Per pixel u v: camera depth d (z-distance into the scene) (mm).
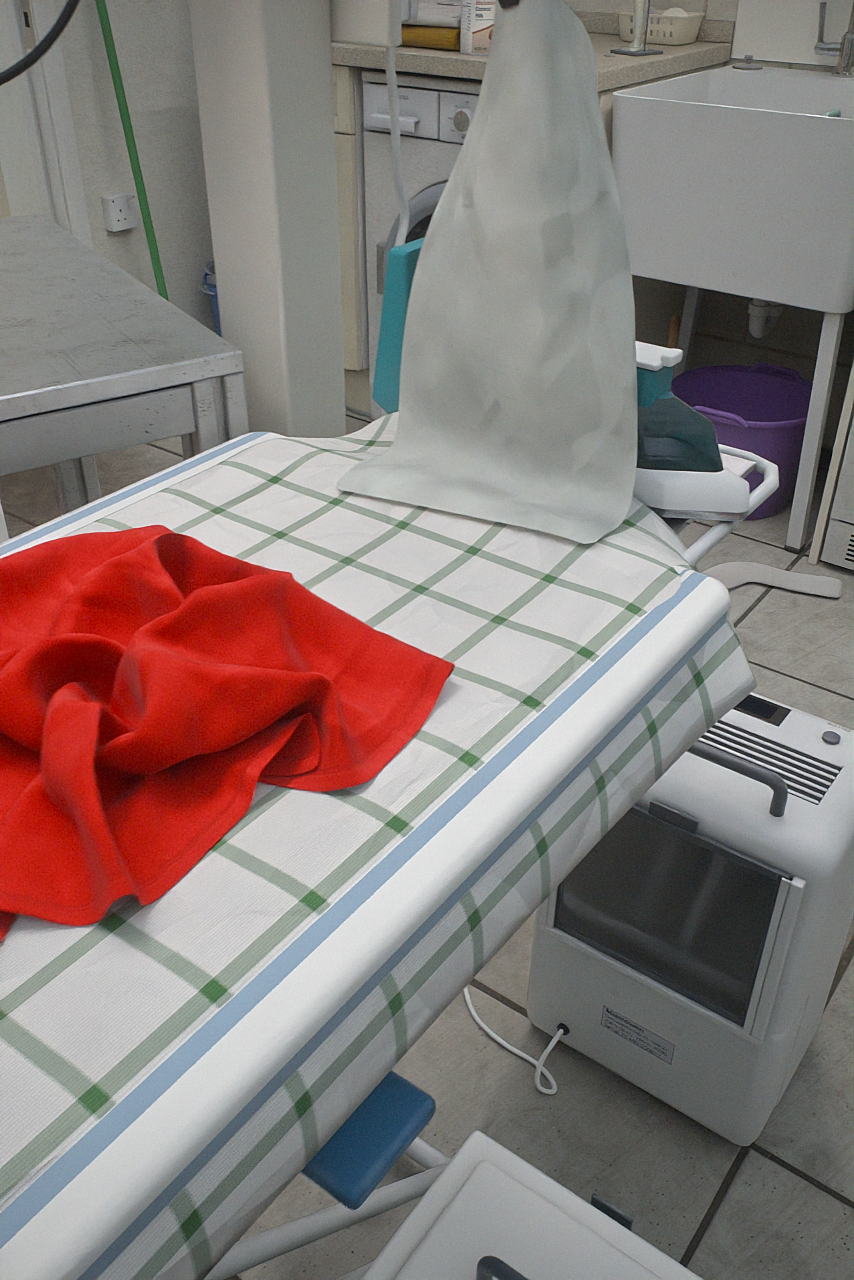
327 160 816
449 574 602
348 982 380
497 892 448
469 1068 1355
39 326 834
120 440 778
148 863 414
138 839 419
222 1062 350
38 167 2840
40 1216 309
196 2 750
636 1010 1235
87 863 410
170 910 401
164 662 444
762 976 1079
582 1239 828
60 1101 336
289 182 792
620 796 520
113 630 533
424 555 619
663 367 677
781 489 2514
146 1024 359
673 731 552
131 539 603
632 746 524
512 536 629
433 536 635
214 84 772
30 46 2676
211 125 790
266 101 753
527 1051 1376
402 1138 447
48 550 580
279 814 443
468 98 2385
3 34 2755
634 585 589
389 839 432
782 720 1157
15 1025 360
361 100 2571
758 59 2551
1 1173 318
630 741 523
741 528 2516
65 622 525
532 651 539
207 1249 346
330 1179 433
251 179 791
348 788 455
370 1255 1169
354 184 2649
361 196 2680
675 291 2792
